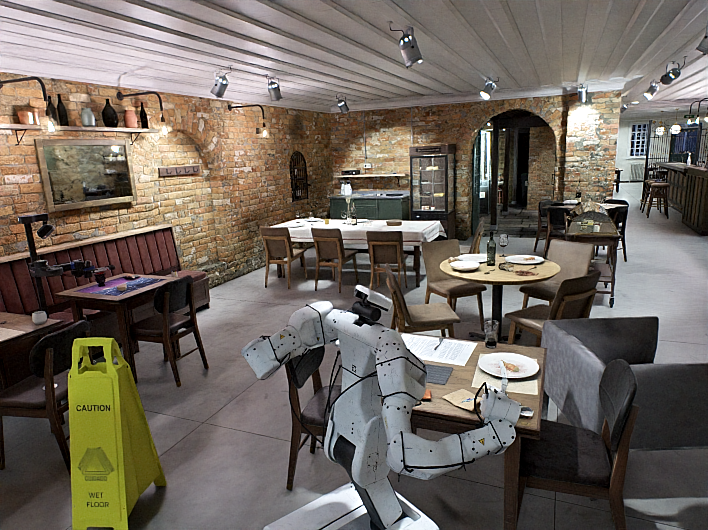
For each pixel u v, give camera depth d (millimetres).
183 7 3104
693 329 4613
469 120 8894
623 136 19975
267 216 7990
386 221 6683
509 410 1421
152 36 3806
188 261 6518
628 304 5380
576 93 8038
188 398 3698
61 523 2482
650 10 3592
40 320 3199
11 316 3403
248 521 2434
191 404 3606
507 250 8364
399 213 9239
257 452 2991
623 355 2855
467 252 6233
